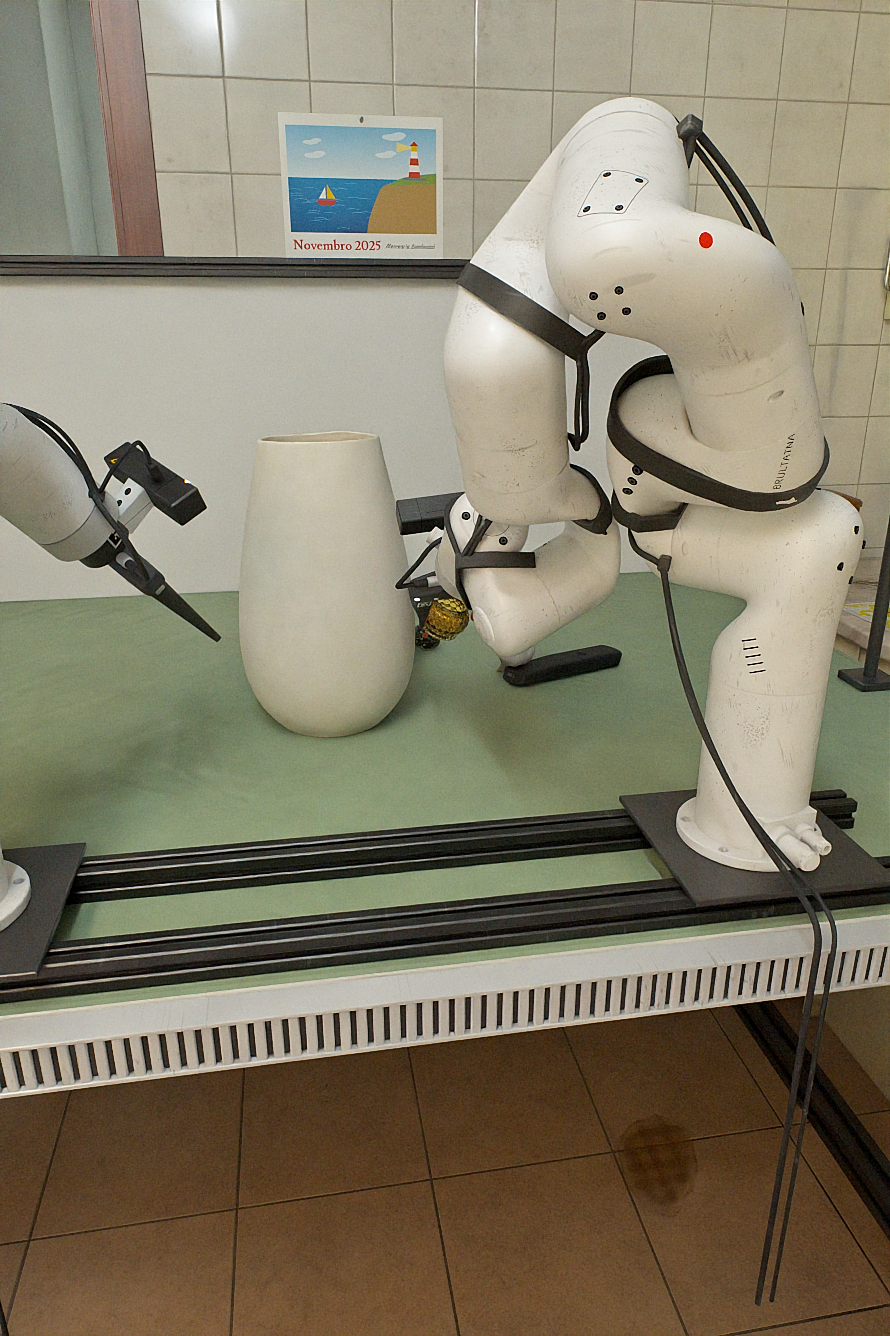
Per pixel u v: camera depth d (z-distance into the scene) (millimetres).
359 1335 1322
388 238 1718
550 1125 1671
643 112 548
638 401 667
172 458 1632
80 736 1110
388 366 1641
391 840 824
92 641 1453
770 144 1777
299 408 1640
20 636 1478
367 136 1654
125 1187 1552
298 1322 1340
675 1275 1405
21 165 2855
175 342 1568
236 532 1697
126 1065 654
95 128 3273
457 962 710
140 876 784
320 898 791
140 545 1675
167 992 679
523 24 1636
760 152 1779
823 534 672
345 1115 1693
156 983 683
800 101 1761
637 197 491
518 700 1215
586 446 1753
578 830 844
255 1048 671
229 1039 661
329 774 1013
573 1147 1626
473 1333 1324
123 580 1692
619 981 704
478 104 1668
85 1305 1364
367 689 1060
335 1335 1322
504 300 586
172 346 1569
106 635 1481
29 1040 637
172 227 1653
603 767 1028
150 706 1199
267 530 1011
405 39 1613
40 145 2846
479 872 829
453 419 652
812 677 722
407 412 1674
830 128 1785
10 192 2875
